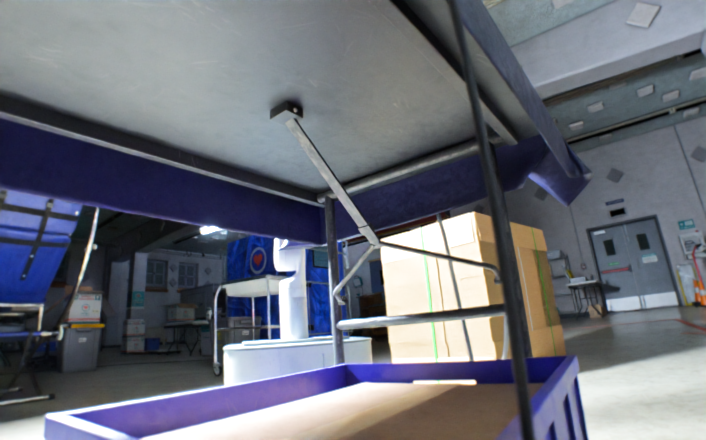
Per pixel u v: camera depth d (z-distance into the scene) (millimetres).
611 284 8849
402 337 2096
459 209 11543
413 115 708
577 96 7033
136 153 692
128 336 7811
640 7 4462
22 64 475
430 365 618
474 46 530
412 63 560
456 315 755
